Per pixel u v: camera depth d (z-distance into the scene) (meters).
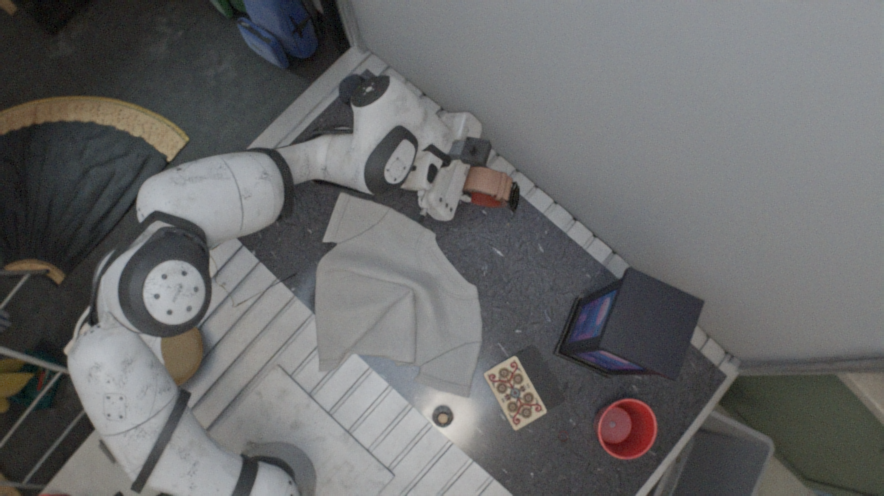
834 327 0.710
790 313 0.779
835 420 1.120
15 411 1.757
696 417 1.051
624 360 0.829
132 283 0.547
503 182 1.043
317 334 1.087
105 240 1.881
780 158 0.557
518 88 0.877
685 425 1.048
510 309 1.097
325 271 1.100
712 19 0.482
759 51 0.469
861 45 0.377
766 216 0.654
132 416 0.581
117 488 1.372
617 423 1.043
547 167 1.039
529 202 1.140
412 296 1.075
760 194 0.631
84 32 2.060
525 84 0.850
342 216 1.132
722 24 0.478
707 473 1.553
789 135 0.520
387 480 1.021
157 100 1.987
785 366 0.884
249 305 1.105
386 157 0.833
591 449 1.042
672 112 0.641
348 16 1.091
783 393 1.243
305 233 1.130
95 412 0.574
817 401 1.128
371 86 0.839
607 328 0.750
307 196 1.145
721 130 0.598
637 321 0.752
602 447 1.042
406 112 0.850
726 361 1.075
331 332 1.082
